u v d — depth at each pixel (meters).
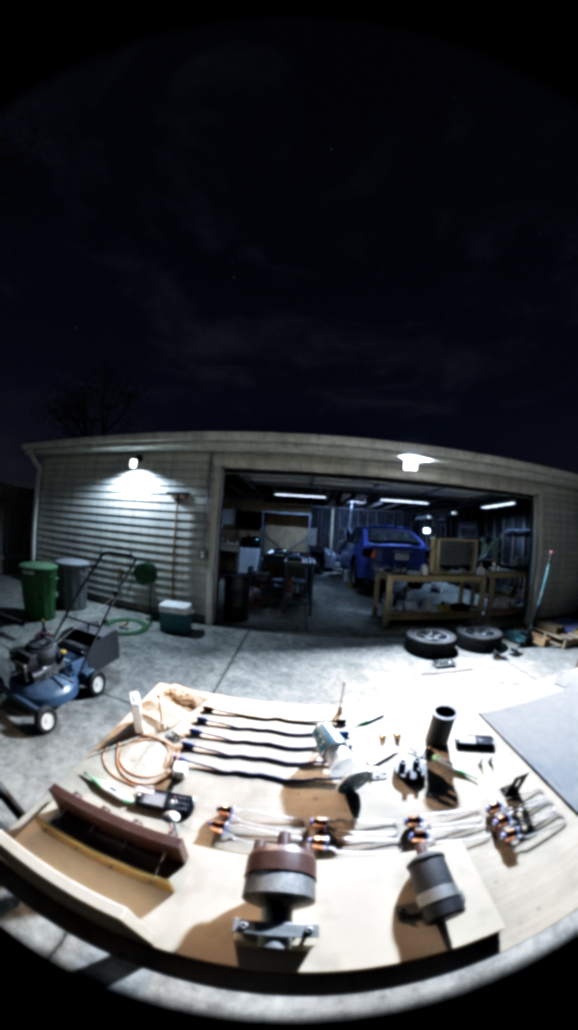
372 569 5.505
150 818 0.266
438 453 3.125
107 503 3.653
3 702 0.975
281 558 5.367
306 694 2.005
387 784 0.398
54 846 0.120
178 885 0.141
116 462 3.689
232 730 0.583
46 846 0.112
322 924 0.098
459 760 0.430
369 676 2.322
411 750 0.498
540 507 3.368
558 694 0.562
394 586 7.225
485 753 0.428
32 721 0.967
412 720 0.628
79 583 3.100
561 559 3.307
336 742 0.469
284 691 2.037
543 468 3.020
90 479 3.693
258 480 5.569
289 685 2.142
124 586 3.578
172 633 3.007
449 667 2.374
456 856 0.175
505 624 3.529
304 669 2.463
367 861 0.206
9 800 0.241
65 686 1.256
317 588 6.626
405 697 1.909
